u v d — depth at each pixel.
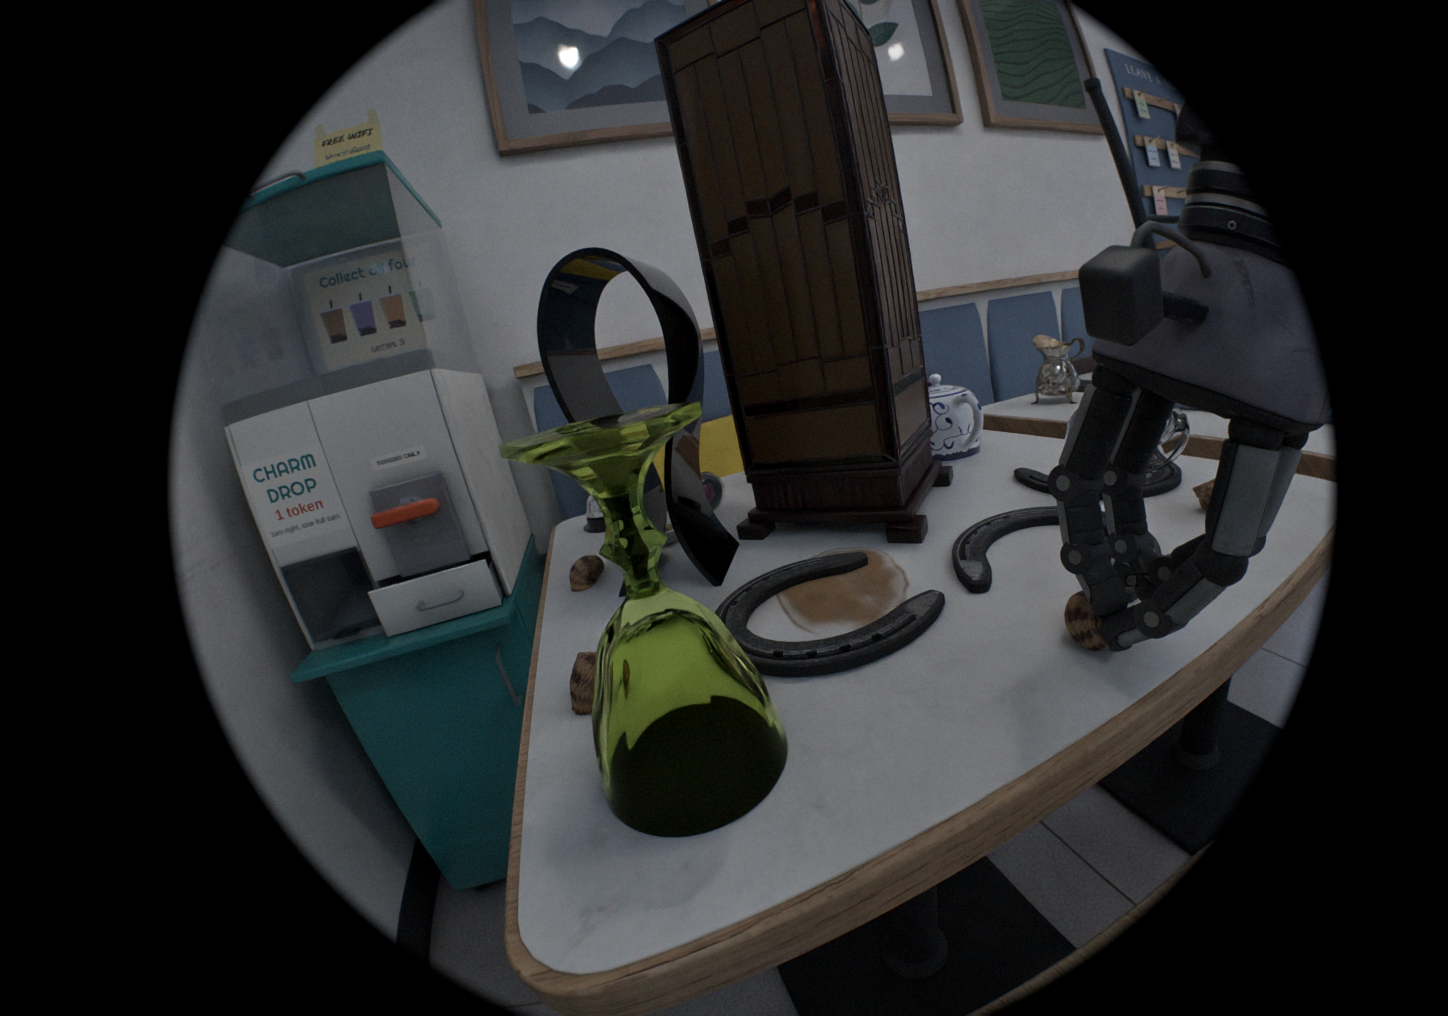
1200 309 0.149
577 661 0.282
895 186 0.436
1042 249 1.451
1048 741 0.188
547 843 0.186
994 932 0.664
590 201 1.053
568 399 0.369
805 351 0.400
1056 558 0.325
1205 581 0.165
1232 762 0.794
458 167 0.956
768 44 0.333
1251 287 0.139
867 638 0.270
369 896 0.685
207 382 0.673
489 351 1.048
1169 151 1.523
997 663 0.241
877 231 0.372
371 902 0.680
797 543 0.441
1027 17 1.278
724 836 0.178
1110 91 1.439
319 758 0.732
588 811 0.200
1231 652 0.211
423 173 0.936
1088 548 0.211
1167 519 0.339
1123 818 0.796
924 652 0.262
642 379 1.099
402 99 0.888
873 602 0.321
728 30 0.341
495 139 0.967
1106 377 0.196
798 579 0.363
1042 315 1.411
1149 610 0.186
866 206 0.351
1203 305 0.149
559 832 0.191
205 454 0.646
